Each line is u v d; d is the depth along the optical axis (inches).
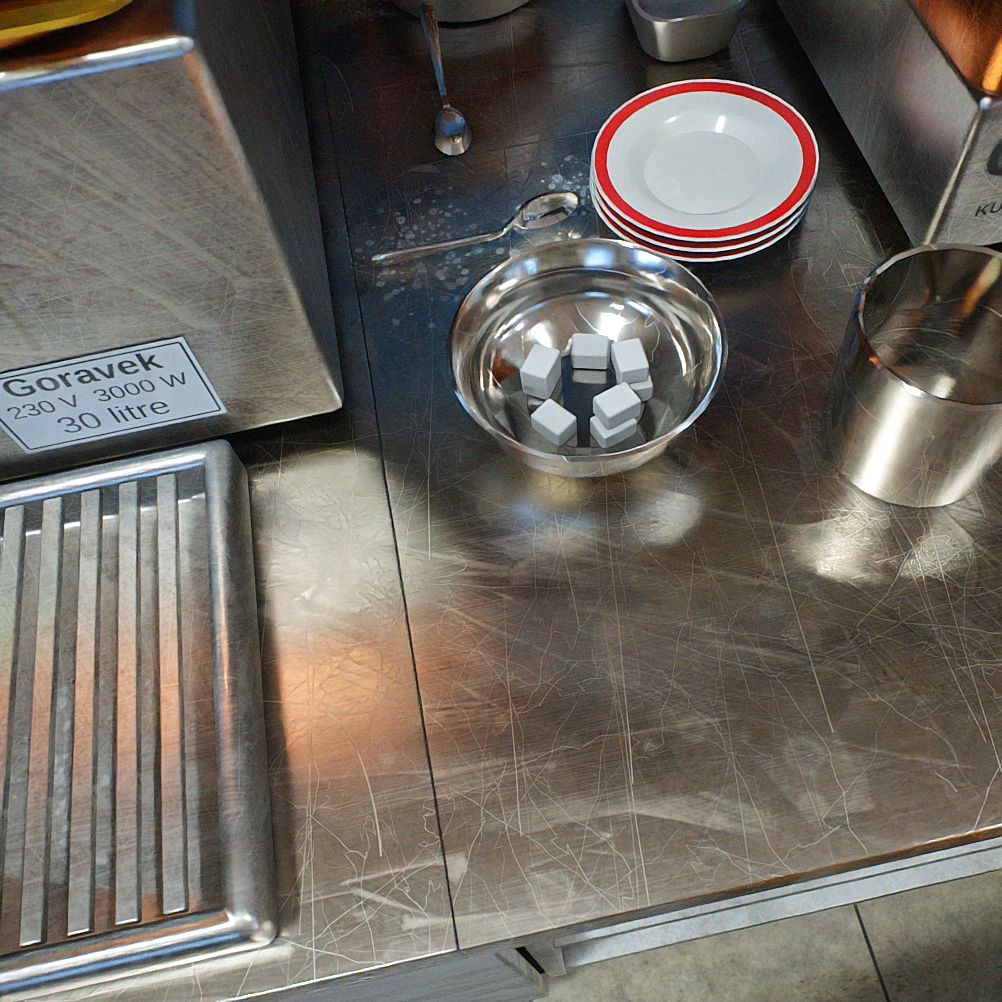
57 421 15.35
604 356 16.84
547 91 21.28
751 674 14.43
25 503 15.90
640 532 15.76
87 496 15.80
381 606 15.51
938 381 16.51
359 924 13.19
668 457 16.41
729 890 13.09
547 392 16.76
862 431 14.64
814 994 43.12
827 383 16.87
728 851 13.24
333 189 20.33
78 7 9.88
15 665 14.51
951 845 13.84
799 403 16.72
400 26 22.85
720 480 16.11
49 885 13.63
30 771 13.59
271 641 15.37
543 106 21.05
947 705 13.95
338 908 13.31
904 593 14.85
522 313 17.21
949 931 43.88
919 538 15.28
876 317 15.38
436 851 13.57
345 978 13.07
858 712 14.02
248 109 12.98
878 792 13.45
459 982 23.91
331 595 15.68
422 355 17.95
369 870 13.52
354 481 16.72
